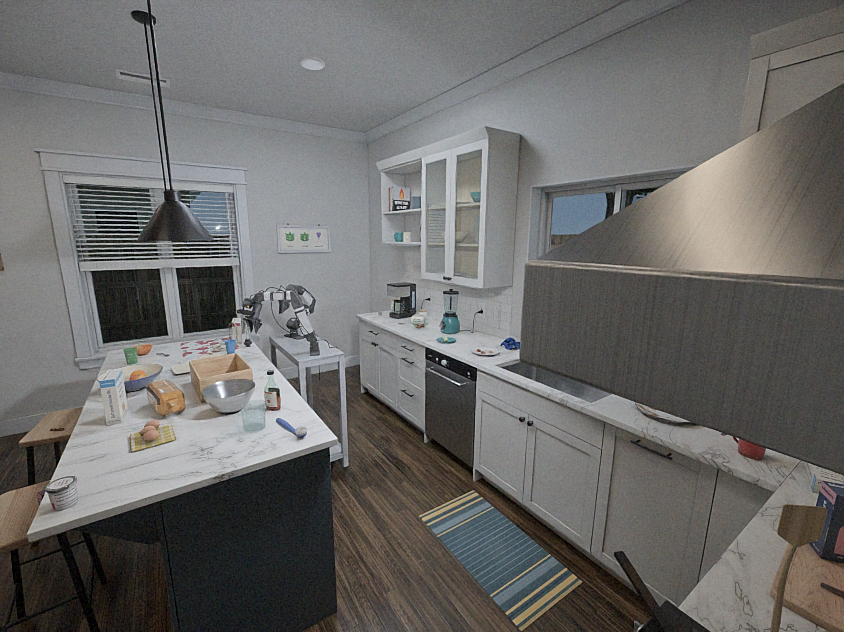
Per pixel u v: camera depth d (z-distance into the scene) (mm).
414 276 4203
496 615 1776
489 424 2550
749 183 137
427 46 2540
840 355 97
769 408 110
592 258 157
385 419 3671
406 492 2627
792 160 133
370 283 5138
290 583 1625
